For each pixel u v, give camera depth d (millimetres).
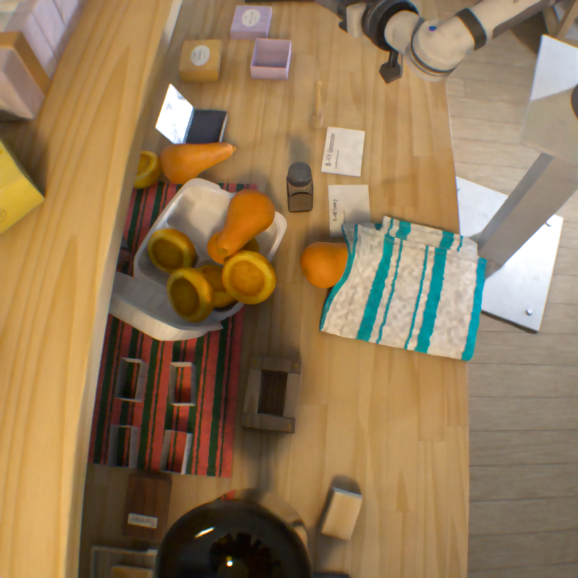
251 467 662
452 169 826
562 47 984
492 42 1963
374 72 897
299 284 752
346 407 691
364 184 812
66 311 279
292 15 948
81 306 280
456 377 707
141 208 790
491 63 1919
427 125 856
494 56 1934
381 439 677
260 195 702
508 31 1993
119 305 537
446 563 618
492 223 1507
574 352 1511
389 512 643
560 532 1320
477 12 492
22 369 266
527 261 1601
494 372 1489
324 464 664
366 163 826
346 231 749
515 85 1881
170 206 755
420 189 811
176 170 754
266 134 844
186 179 775
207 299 641
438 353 708
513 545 1311
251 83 883
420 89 885
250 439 675
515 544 1312
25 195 286
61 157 315
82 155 315
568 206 1693
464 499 648
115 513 634
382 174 819
